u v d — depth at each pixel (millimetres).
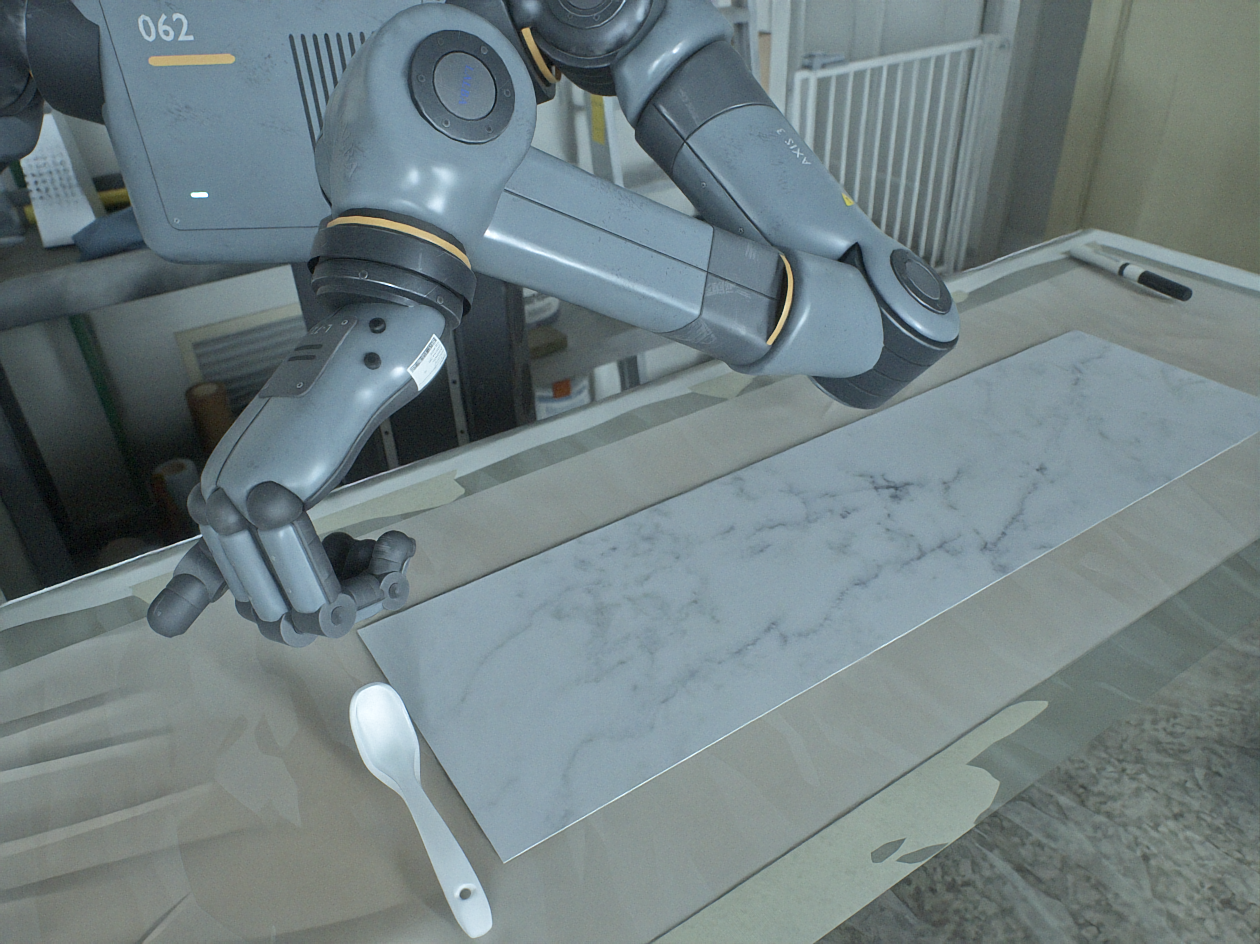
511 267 473
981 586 547
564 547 592
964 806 425
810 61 2527
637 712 477
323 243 365
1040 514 602
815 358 572
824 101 3579
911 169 3345
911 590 546
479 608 547
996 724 464
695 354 2727
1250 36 2490
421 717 480
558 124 2188
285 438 337
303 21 634
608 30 625
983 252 3277
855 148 3524
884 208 2951
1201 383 734
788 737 462
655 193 2422
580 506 630
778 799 433
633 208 499
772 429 703
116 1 631
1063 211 3083
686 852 412
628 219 497
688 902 392
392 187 363
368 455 1051
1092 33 2812
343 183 370
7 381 1642
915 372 622
